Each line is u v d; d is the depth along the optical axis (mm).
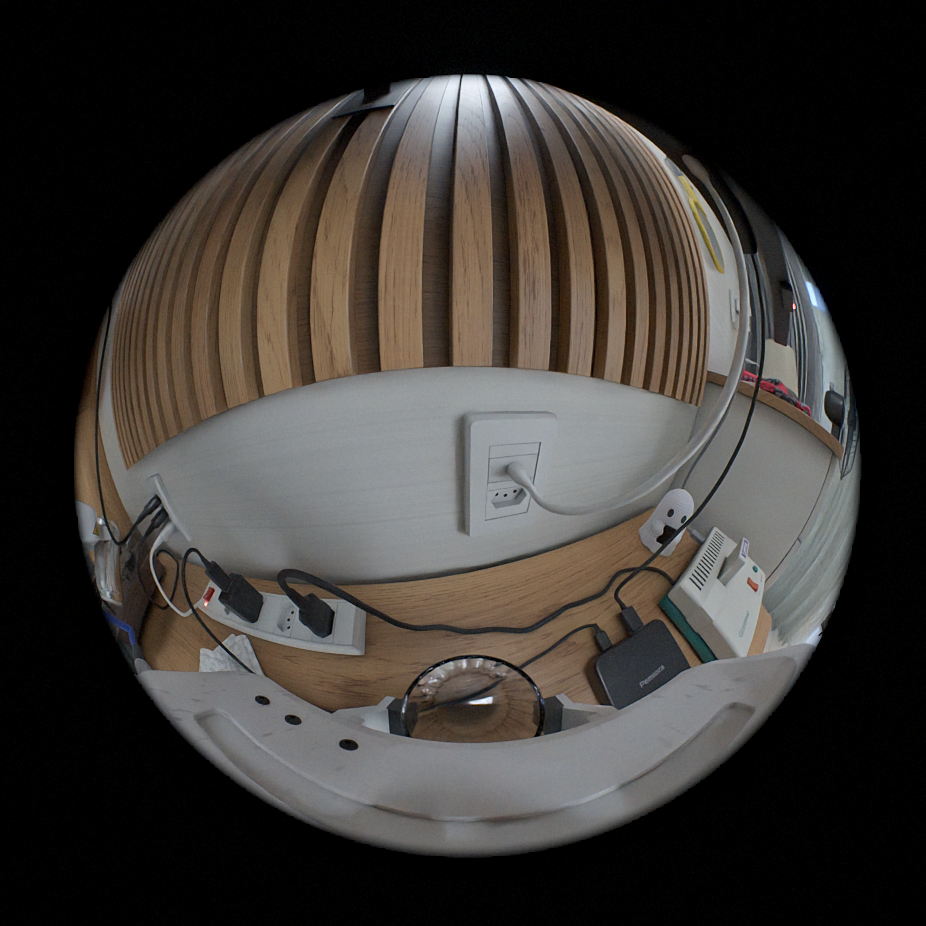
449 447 156
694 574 116
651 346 127
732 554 96
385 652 130
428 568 222
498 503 187
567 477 204
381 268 68
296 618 116
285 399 105
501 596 193
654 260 74
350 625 127
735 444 152
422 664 124
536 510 195
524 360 111
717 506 194
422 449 151
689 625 87
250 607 93
